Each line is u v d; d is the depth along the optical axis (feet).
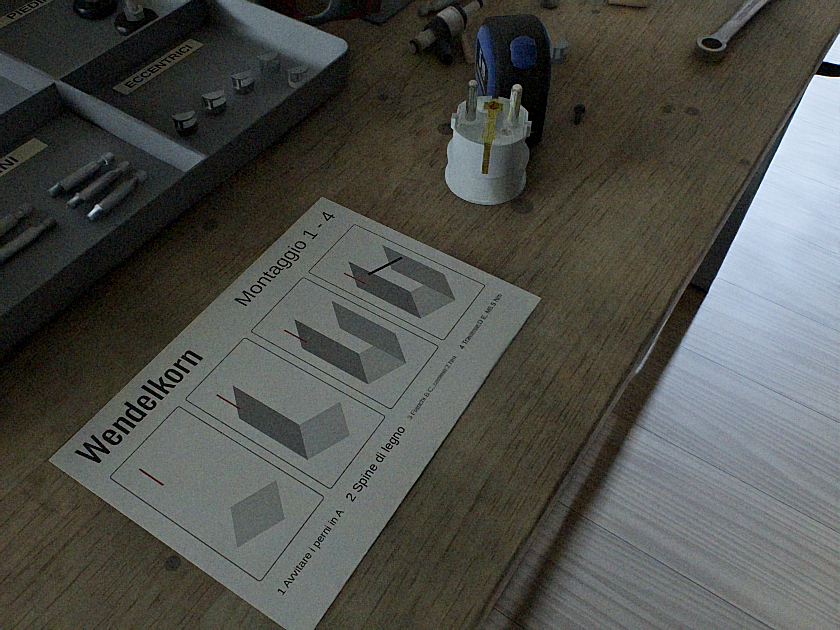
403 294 1.347
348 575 1.034
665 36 1.877
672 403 4.091
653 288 1.363
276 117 1.554
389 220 1.467
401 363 1.254
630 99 1.714
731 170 1.565
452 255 1.410
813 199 5.103
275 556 1.050
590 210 1.488
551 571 3.516
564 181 1.540
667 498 3.747
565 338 1.292
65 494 1.108
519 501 1.106
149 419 1.184
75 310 1.323
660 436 3.964
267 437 1.166
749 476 3.824
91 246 1.285
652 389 4.146
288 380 1.231
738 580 3.496
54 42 1.825
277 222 1.461
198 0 1.831
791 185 5.189
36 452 1.150
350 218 1.466
